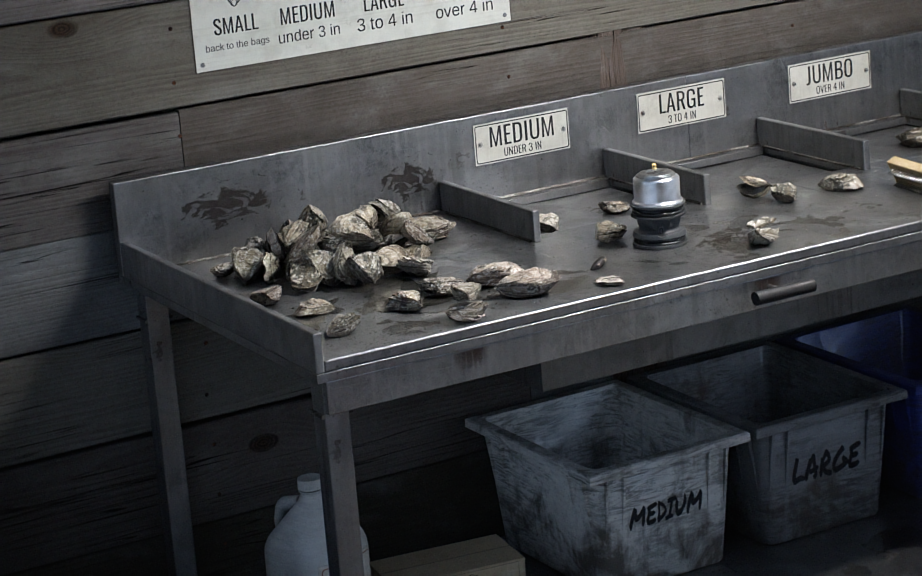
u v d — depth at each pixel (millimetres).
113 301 4040
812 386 4520
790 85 4607
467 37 4303
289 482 4256
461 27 4292
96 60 3962
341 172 4158
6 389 3968
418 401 4363
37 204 3948
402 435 4357
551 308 3529
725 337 4244
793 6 4651
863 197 4111
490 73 4338
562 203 4316
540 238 3989
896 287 4422
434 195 4257
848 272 3797
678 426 4300
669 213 3864
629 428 4443
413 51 4253
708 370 4577
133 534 4121
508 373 4167
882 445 4331
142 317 3993
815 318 4338
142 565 4138
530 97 4387
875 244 3814
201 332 4129
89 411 4047
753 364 4626
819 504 4291
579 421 4445
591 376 4114
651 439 4381
